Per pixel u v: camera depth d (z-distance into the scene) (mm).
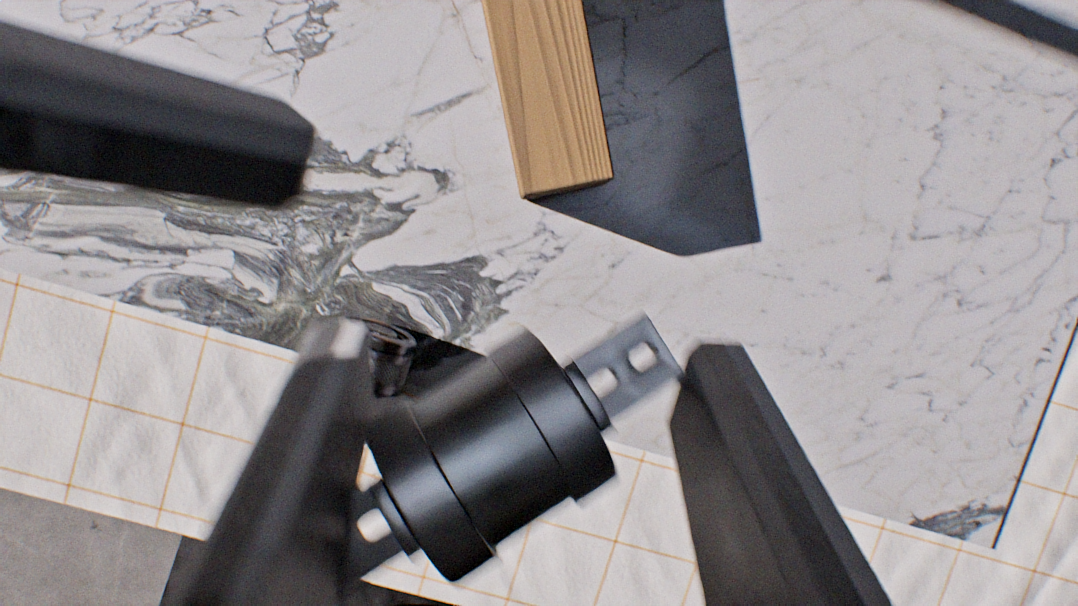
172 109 53
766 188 345
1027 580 378
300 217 334
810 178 346
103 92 50
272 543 65
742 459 84
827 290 352
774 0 335
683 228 345
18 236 328
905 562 372
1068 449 371
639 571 365
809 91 341
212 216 332
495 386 96
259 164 59
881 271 353
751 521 78
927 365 359
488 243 340
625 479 359
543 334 347
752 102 340
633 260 345
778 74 339
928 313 356
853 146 345
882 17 339
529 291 344
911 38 341
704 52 336
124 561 1074
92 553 1070
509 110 300
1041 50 345
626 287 346
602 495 359
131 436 343
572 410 93
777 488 78
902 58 342
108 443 343
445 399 98
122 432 342
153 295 334
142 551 1074
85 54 59
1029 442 367
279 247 335
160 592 1082
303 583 74
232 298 337
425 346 344
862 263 352
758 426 88
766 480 79
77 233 329
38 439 340
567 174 304
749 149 342
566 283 345
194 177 56
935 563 373
